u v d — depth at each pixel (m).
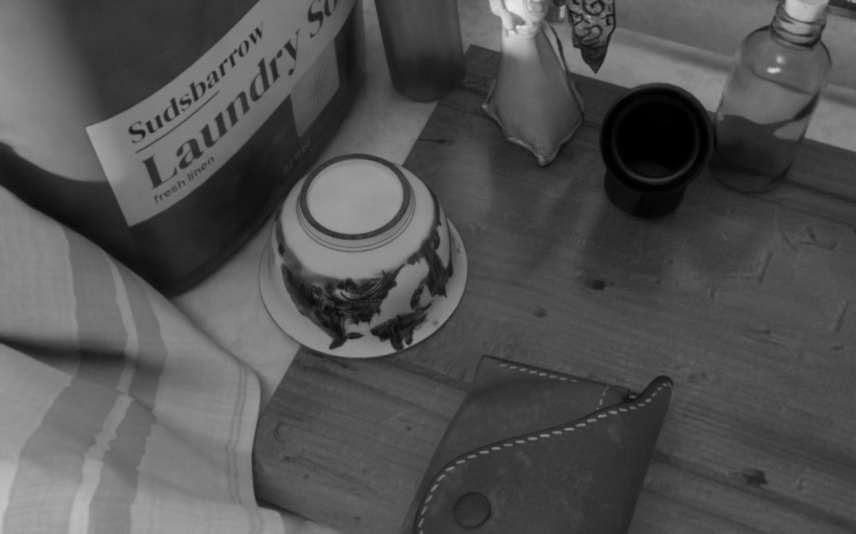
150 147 0.347
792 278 0.421
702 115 0.403
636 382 0.392
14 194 0.361
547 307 0.412
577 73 0.497
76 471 0.248
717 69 0.499
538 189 0.449
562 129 0.453
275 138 0.413
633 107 0.410
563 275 0.421
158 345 0.357
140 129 0.338
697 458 0.373
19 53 0.294
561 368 0.395
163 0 0.314
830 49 0.479
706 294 0.416
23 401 0.288
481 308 0.411
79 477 0.247
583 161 0.459
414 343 0.399
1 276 0.329
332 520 0.358
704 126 0.389
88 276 0.349
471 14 0.522
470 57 0.498
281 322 0.403
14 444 0.258
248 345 0.404
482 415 0.344
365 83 0.492
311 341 0.397
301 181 0.397
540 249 0.429
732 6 0.483
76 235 0.354
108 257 0.363
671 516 0.360
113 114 0.326
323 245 0.374
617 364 0.396
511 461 0.322
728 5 0.483
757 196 0.447
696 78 0.496
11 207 0.335
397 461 0.371
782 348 0.401
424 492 0.330
